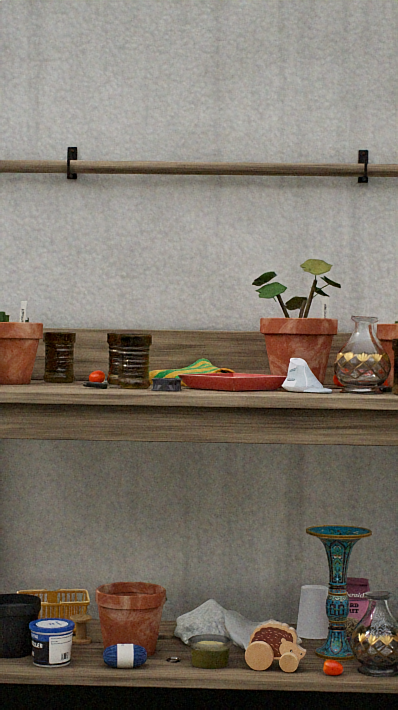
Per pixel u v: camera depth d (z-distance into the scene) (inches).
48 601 117.76
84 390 102.81
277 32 119.84
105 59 120.47
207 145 120.30
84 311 121.06
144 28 120.28
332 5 119.60
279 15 119.80
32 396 99.31
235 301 120.53
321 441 99.68
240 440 99.90
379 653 101.01
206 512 121.06
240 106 120.11
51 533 121.63
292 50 119.83
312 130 119.92
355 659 106.96
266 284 120.39
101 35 120.44
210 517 121.05
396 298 119.98
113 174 120.68
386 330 109.94
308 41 119.76
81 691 121.69
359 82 119.67
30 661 104.71
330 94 119.79
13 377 110.82
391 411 99.43
